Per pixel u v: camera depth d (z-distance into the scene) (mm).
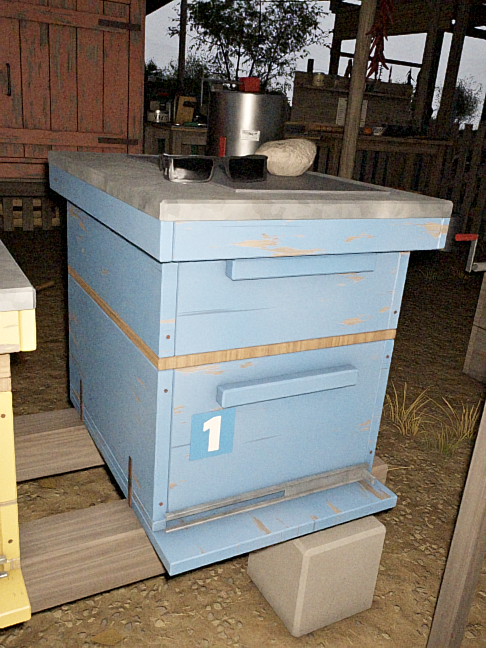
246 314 837
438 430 1942
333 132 4318
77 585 901
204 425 866
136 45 3006
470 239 2177
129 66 3024
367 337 964
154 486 862
